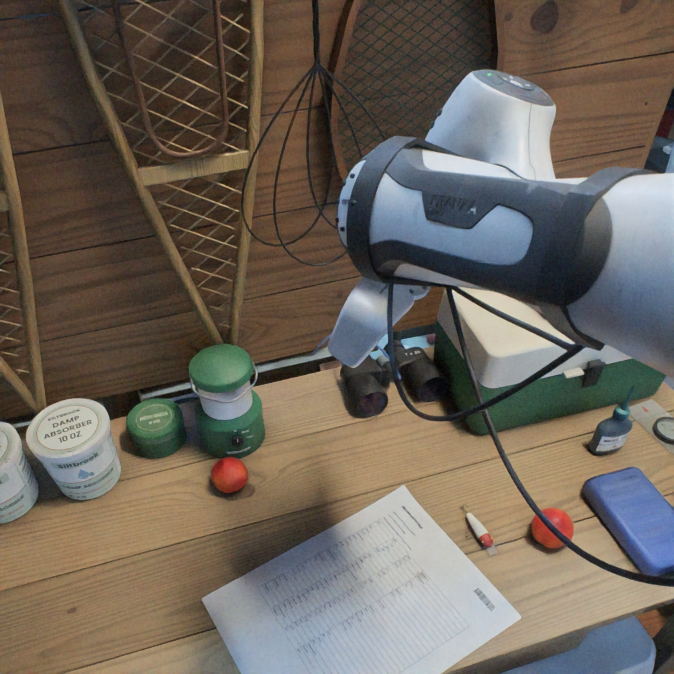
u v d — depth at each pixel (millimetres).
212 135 823
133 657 812
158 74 755
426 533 923
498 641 807
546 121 484
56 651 821
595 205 296
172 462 1037
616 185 301
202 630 834
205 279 922
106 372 1042
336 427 1078
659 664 1214
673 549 852
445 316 1050
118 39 718
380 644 810
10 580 896
